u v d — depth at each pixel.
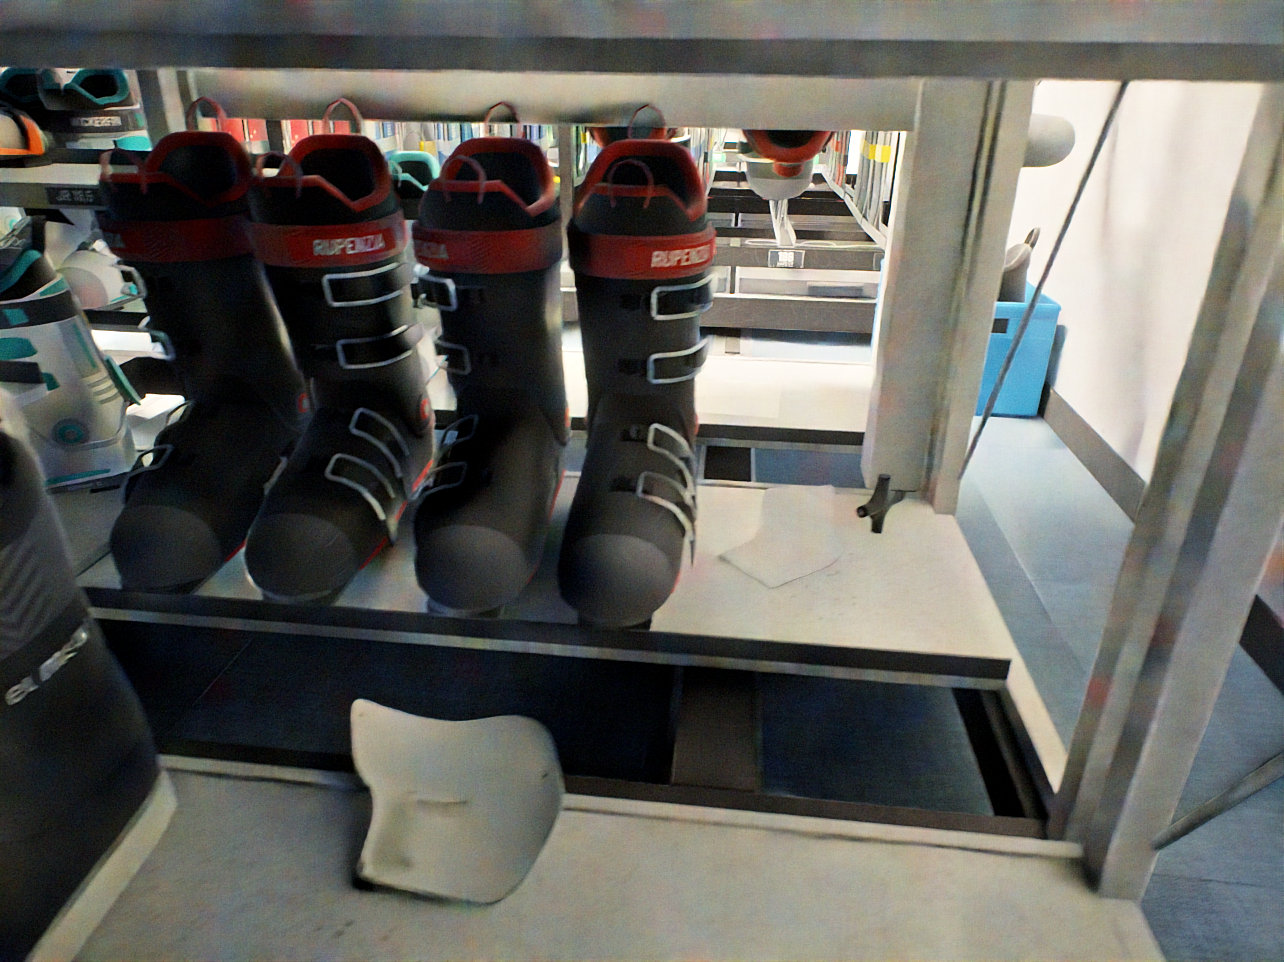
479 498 0.834
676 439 0.899
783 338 2.309
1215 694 0.491
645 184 0.861
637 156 0.846
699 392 1.420
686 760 0.713
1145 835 0.538
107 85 1.430
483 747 0.637
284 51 0.420
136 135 1.424
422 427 0.991
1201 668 0.484
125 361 1.668
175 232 0.799
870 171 2.577
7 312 0.921
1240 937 0.705
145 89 0.954
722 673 0.817
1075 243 1.682
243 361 0.905
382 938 0.519
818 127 0.946
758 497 1.070
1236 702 0.973
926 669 0.754
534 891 0.550
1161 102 1.369
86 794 0.505
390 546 0.891
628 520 0.811
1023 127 0.870
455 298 0.809
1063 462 1.580
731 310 2.232
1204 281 1.213
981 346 0.967
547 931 0.525
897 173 1.423
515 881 0.529
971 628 0.820
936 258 0.989
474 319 0.824
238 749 0.718
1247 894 0.743
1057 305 1.671
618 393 0.871
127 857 0.546
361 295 0.840
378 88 0.981
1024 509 1.405
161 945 0.513
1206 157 1.227
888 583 0.891
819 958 0.511
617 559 0.781
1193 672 0.486
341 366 0.877
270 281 0.840
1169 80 0.383
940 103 0.922
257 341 0.908
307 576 0.813
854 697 0.973
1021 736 0.722
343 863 0.568
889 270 1.047
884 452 1.095
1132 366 1.414
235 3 0.229
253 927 0.525
